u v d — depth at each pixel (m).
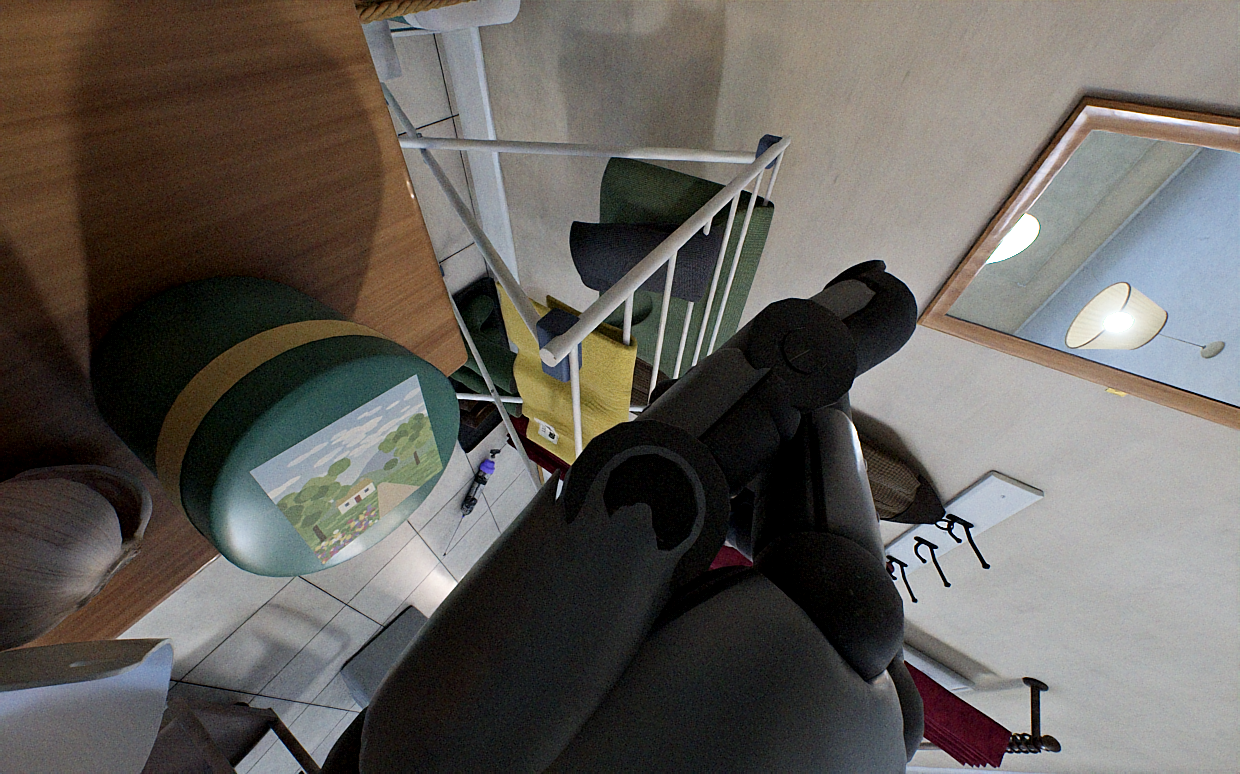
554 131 1.039
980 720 1.297
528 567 0.050
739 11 0.702
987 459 0.957
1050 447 0.866
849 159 0.746
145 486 0.166
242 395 0.115
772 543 0.059
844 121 0.717
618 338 0.420
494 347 1.332
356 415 0.134
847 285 0.072
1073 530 0.951
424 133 1.094
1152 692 1.112
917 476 1.038
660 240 0.465
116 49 0.116
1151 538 0.869
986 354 0.822
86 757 0.150
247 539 0.121
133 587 0.179
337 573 1.531
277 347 0.126
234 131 0.144
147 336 0.133
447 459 0.186
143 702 0.155
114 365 0.134
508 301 0.444
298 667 1.573
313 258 0.182
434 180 1.176
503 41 0.964
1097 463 0.836
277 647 1.441
